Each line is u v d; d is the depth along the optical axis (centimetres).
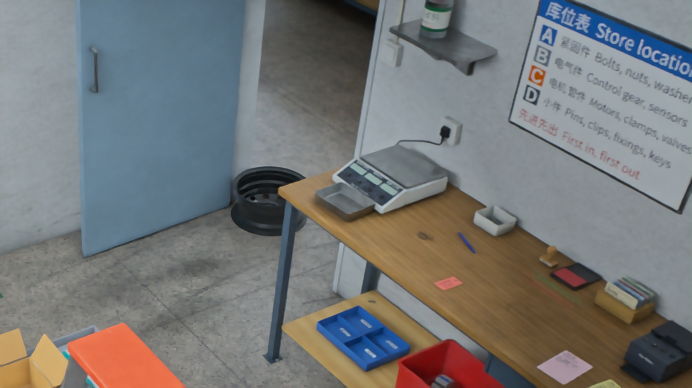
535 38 360.3
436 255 384.4
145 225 554.3
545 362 337.2
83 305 516.9
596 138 352.0
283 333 494.9
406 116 431.9
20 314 513.2
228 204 577.6
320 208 411.0
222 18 501.0
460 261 381.1
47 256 549.9
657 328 333.3
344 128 643.2
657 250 346.8
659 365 324.3
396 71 428.1
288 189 422.5
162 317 507.4
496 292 366.3
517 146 385.2
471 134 403.4
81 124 495.7
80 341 267.3
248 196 580.0
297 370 474.6
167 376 256.0
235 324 501.3
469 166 410.0
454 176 419.1
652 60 324.0
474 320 355.0
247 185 575.9
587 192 364.2
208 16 496.0
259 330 497.2
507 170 393.3
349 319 468.8
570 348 342.2
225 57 515.9
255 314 506.6
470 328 351.8
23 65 491.2
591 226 367.6
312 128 644.5
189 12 489.0
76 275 536.1
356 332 458.0
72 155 535.8
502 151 392.4
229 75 524.0
